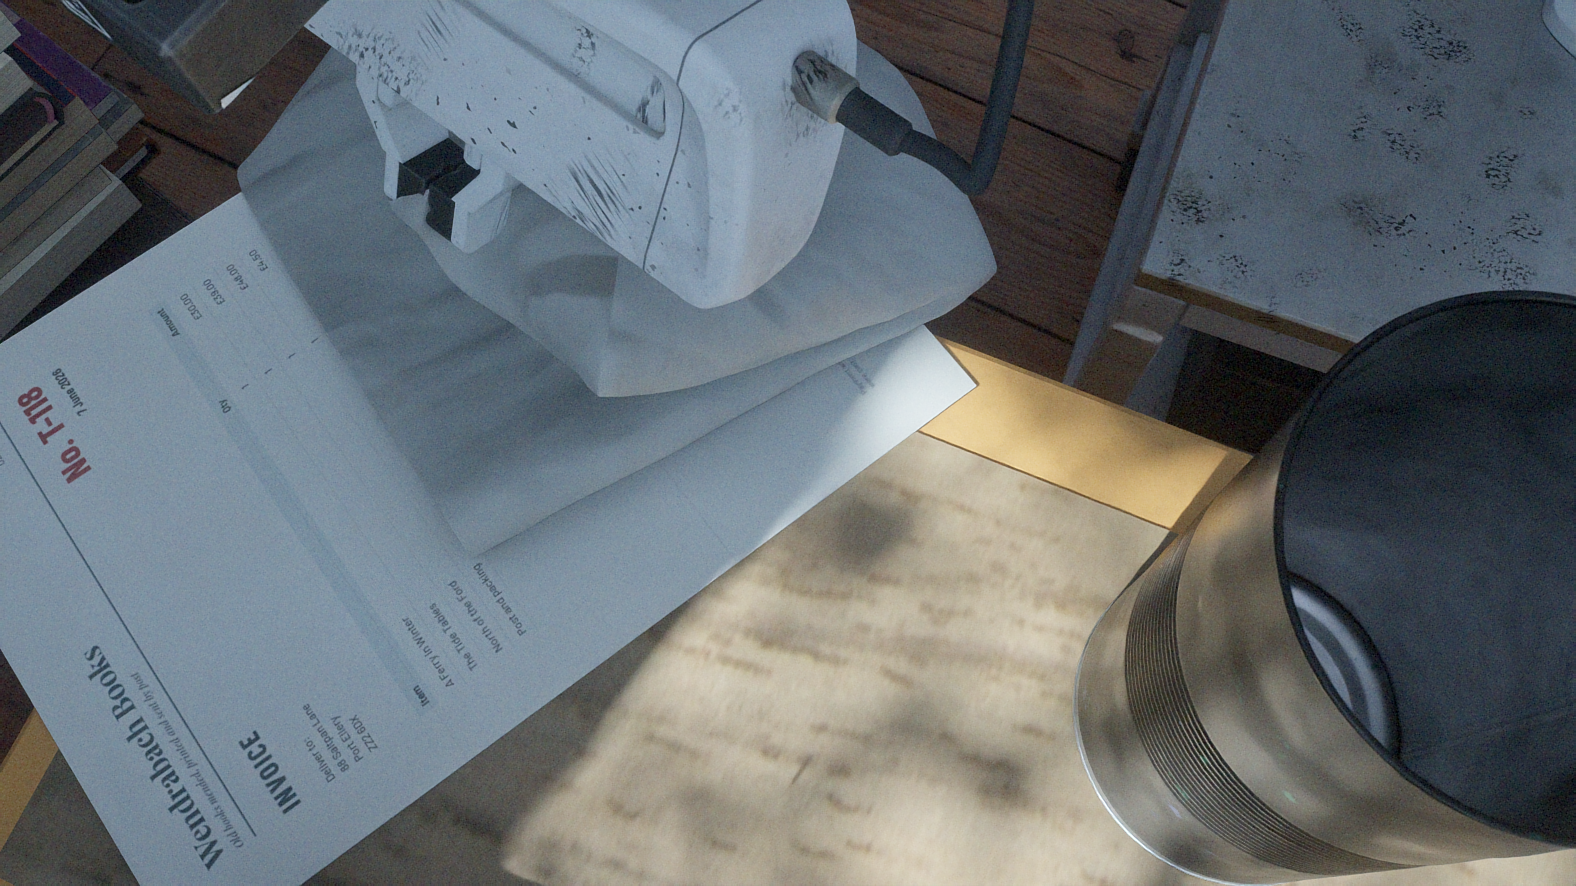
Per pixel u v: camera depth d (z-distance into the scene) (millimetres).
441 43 344
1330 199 611
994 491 466
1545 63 633
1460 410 321
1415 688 426
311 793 434
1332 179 614
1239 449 890
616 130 327
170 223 639
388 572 456
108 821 431
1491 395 310
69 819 432
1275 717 277
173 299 486
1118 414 477
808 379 477
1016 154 1206
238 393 475
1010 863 428
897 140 303
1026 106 1221
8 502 463
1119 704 382
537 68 330
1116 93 1225
